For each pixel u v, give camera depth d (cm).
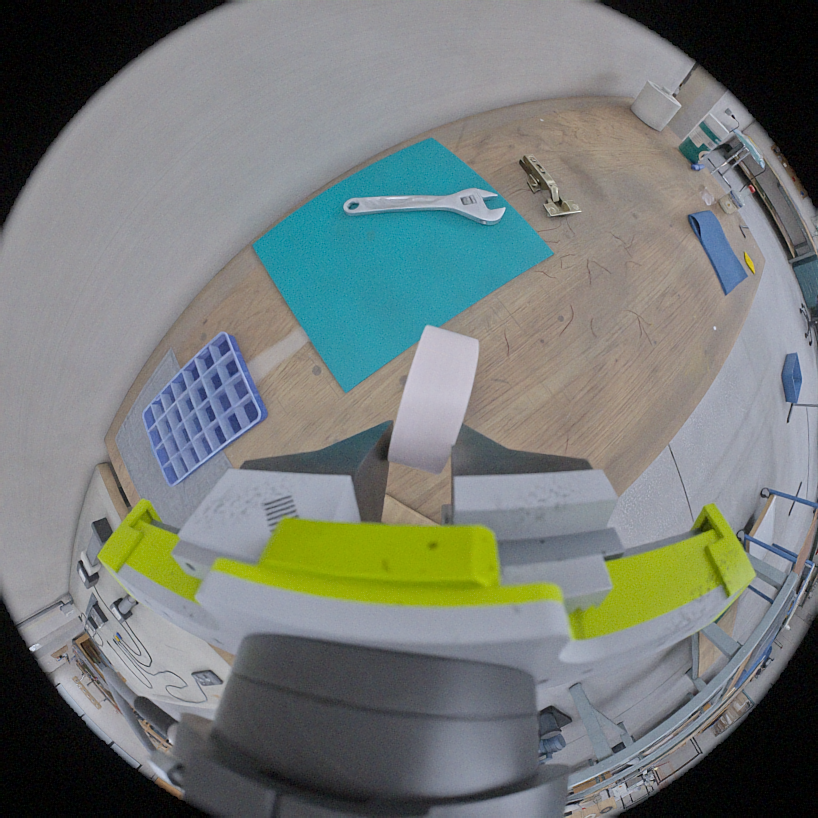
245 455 36.9
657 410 33.6
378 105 24.6
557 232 33.6
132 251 20.4
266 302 36.1
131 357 33.7
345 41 11.3
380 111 25.9
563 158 32.7
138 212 16.8
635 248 32.8
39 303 10.2
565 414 34.5
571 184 33.0
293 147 25.0
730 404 111.0
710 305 32.0
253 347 36.4
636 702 119.8
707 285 31.9
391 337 35.1
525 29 10.9
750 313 105.7
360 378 35.4
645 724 119.4
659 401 33.6
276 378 36.3
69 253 11.2
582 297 33.8
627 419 34.0
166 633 41.8
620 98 29.6
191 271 31.9
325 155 29.6
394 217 34.5
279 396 36.4
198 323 36.8
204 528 5.6
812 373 92.2
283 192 31.6
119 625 44.5
